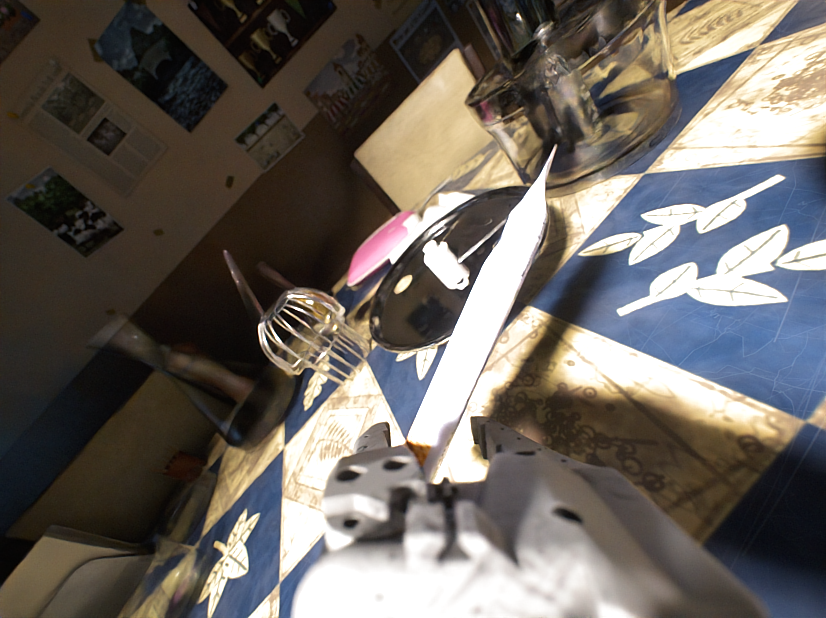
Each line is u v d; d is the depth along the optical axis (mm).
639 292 192
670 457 134
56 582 369
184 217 790
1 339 772
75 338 820
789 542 101
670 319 170
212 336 927
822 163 168
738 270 163
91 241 750
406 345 235
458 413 106
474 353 105
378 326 305
